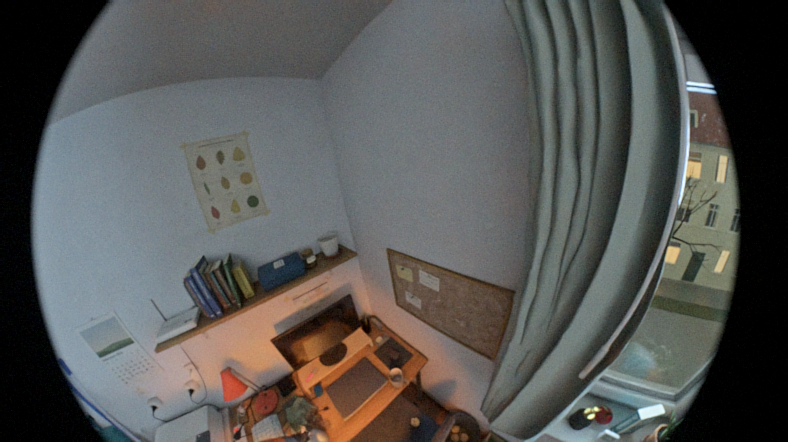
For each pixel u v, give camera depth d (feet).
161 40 0.629
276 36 1.393
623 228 0.401
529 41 0.434
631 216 0.383
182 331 1.386
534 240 0.729
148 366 1.198
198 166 1.784
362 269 4.009
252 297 2.130
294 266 2.483
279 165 2.604
